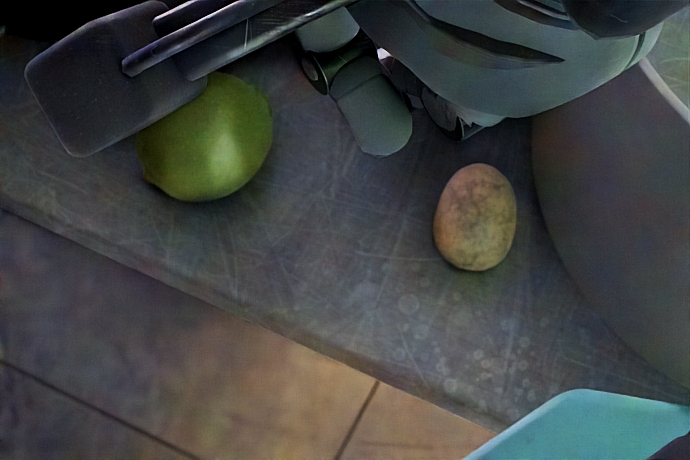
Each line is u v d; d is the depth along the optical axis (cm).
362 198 87.8
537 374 83.8
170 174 83.4
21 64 91.0
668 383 83.6
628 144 71.6
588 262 82.5
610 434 63.0
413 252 86.5
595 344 84.5
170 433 157.7
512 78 30.6
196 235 86.8
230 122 83.4
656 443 62.8
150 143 83.6
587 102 74.2
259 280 85.8
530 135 89.5
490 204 82.5
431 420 158.5
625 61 30.1
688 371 81.8
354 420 158.5
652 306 79.2
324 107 90.1
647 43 30.0
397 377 84.2
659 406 63.5
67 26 89.7
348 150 89.0
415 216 87.4
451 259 84.1
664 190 71.0
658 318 79.6
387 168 88.6
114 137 27.2
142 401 159.0
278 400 159.2
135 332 162.0
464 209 82.4
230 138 83.3
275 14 28.5
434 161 88.8
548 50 29.5
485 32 29.2
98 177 88.2
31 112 89.8
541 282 85.9
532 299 85.5
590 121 74.6
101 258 165.2
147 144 83.7
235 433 157.8
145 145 83.8
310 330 84.8
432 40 29.8
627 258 78.1
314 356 161.1
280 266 86.1
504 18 28.6
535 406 83.0
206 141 82.9
